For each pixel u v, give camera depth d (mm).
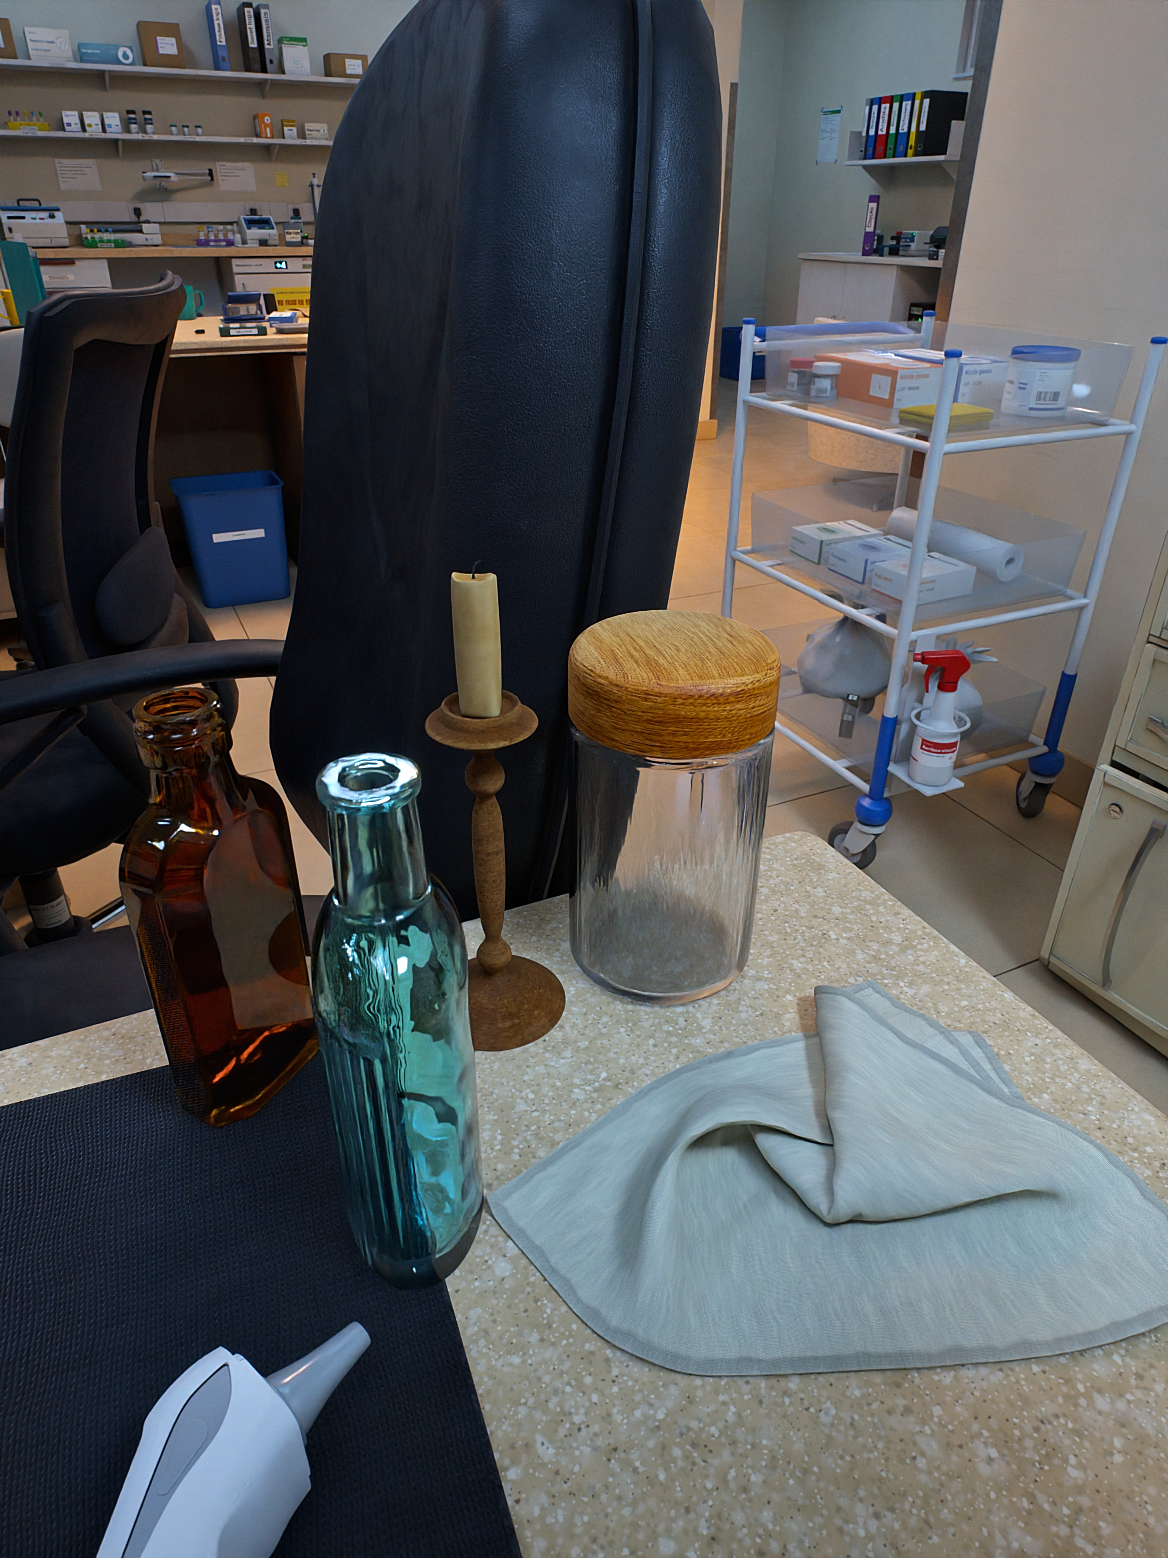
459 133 453
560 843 502
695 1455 271
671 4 417
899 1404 283
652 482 438
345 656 757
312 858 1897
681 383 431
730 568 2042
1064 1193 333
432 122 515
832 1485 265
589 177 389
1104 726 1983
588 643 379
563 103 385
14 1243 323
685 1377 290
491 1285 314
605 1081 388
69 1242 324
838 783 2157
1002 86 1888
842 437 4003
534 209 385
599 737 370
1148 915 1395
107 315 921
